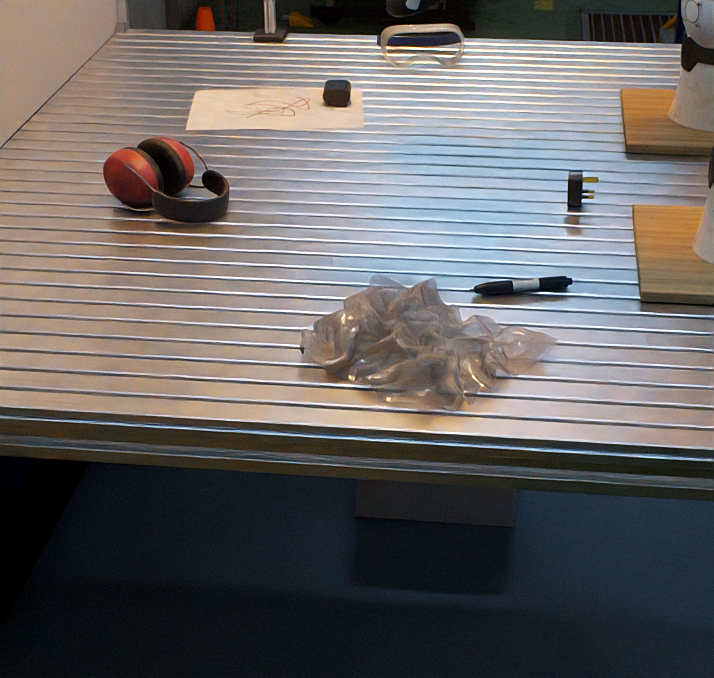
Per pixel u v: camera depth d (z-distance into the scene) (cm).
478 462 156.2
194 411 158.7
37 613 232.0
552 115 245.2
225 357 169.7
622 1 655.8
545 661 220.6
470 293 184.3
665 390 161.9
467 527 252.0
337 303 182.1
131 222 205.8
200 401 160.6
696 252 190.4
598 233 200.8
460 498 250.5
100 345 172.6
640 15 634.7
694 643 224.0
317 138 236.1
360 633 226.8
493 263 193.1
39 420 159.9
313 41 285.9
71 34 265.6
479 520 252.1
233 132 239.0
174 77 266.8
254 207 210.3
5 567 281.2
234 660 221.4
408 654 222.3
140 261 194.9
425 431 154.7
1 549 265.1
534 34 609.5
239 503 259.2
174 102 253.1
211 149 232.0
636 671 218.4
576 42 283.7
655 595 234.7
